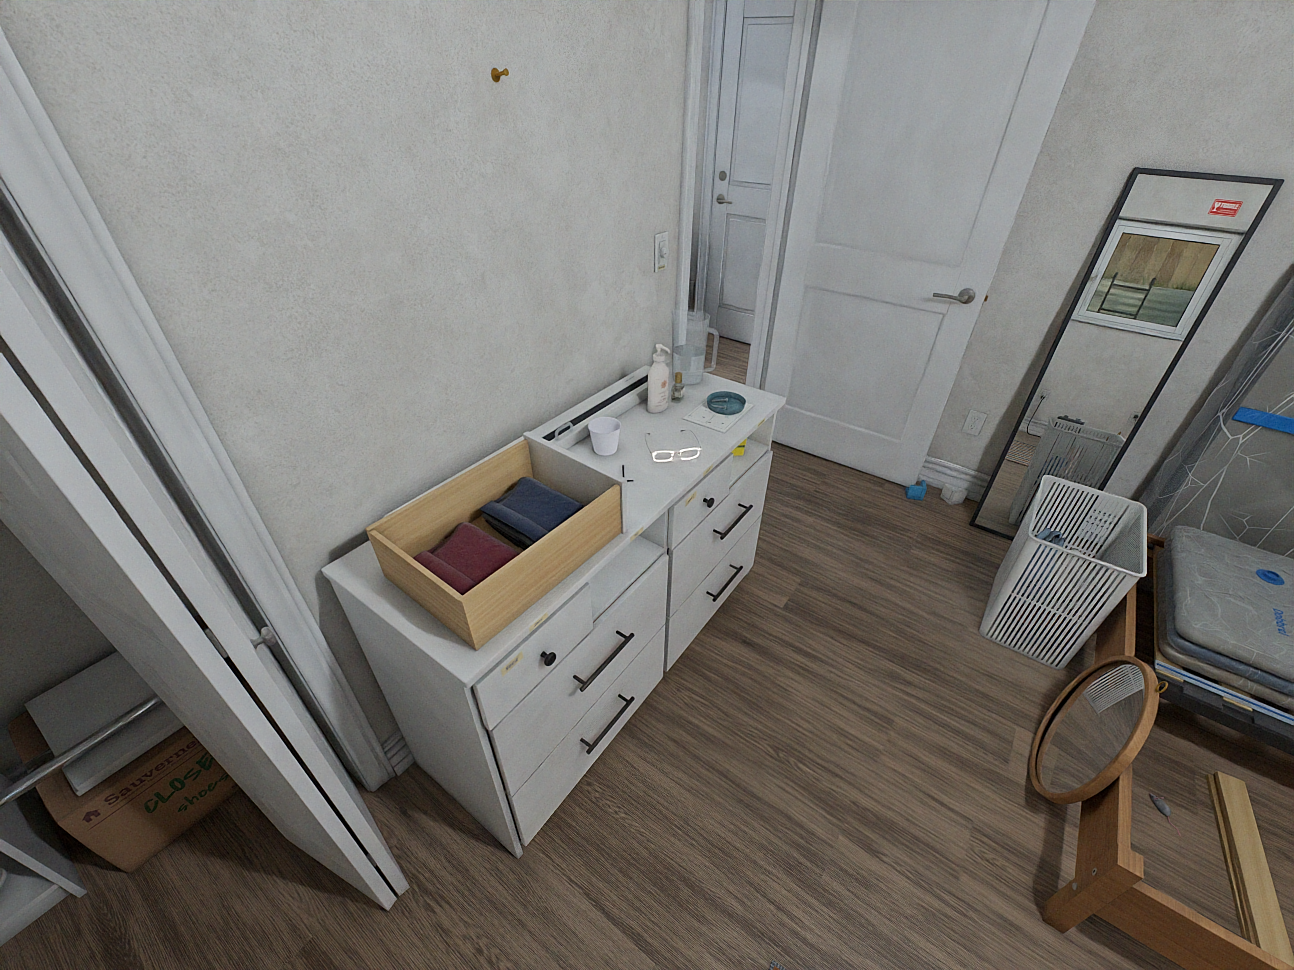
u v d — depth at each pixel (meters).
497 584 0.997
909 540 2.505
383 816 1.554
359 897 1.403
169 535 0.689
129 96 0.734
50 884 1.334
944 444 2.728
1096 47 1.818
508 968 1.298
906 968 1.311
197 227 0.838
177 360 0.864
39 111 0.666
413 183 1.077
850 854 1.499
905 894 1.428
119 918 1.361
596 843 1.509
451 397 1.336
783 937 1.353
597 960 1.313
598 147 1.429
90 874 1.433
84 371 0.741
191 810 1.501
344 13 0.891
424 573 0.996
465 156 1.144
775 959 1.320
